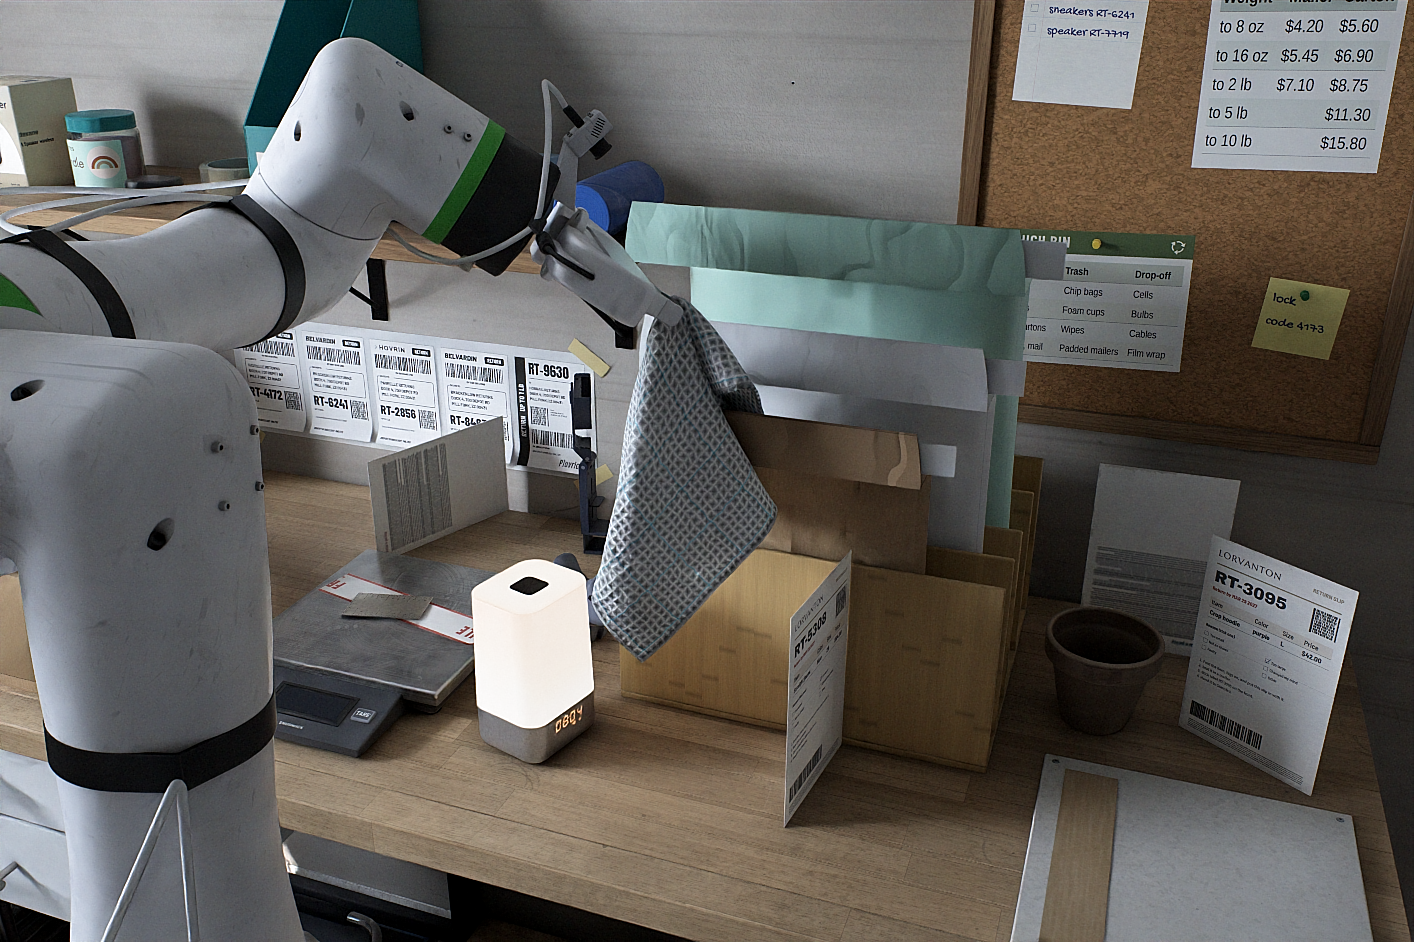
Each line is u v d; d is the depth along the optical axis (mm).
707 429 1050
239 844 583
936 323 1169
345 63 884
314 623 1371
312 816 1154
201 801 562
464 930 1993
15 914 2092
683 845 1097
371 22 1405
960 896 1038
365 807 1145
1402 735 1428
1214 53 1229
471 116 925
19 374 520
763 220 1074
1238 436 1352
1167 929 995
